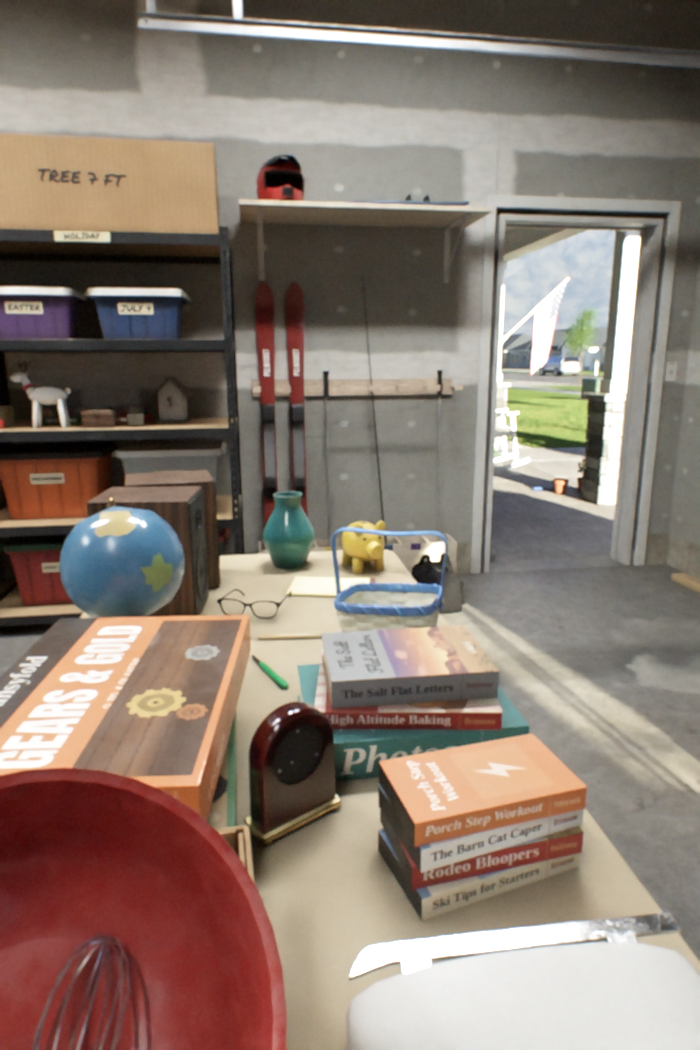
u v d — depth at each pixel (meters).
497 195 3.554
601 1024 0.443
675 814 1.895
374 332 3.637
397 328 3.651
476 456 3.872
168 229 2.901
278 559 1.703
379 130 3.408
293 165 3.119
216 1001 0.382
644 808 1.921
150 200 2.864
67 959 0.399
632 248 5.532
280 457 3.719
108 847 0.412
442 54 3.370
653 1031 0.442
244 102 3.288
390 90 3.373
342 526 3.864
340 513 3.844
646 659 2.878
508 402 20.645
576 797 0.670
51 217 2.817
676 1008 0.458
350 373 3.669
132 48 3.166
